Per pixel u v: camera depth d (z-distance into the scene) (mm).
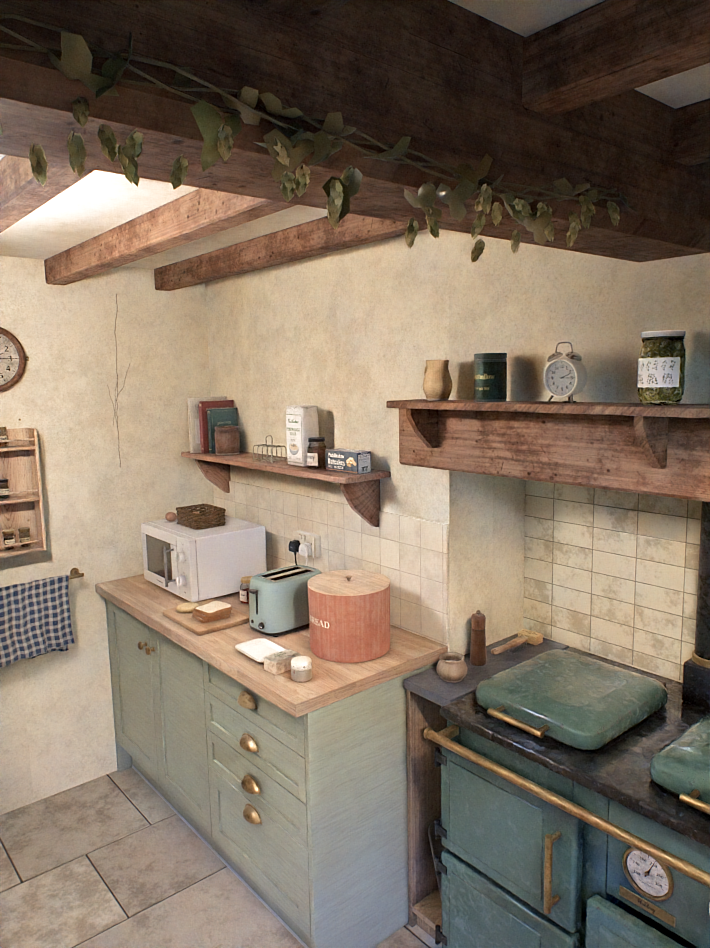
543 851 1724
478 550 2355
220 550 2815
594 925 1631
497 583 2439
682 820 1466
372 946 2205
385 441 2442
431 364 2061
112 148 645
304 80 798
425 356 2252
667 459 1654
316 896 2031
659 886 1540
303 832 2029
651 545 2145
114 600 2923
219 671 2352
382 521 2484
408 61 896
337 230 2129
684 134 1322
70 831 2812
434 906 2270
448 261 2136
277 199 1006
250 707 2162
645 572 2169
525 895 1784
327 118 777
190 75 684
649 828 1546
